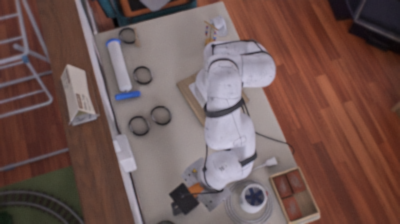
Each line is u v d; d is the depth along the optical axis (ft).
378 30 7.903
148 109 4.501
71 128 3.196
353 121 7.220
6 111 7.153
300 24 8.087
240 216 4.031
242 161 3.097
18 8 4.374
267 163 4.217
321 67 7.677
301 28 8.046
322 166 6.856
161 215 4.019
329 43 7.910
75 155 3.104
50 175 4.296
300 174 4.159
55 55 3.474
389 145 7.042
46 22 3.616
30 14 5.294
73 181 4.275
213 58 3.113
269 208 4.060
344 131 7.135
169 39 4.898
